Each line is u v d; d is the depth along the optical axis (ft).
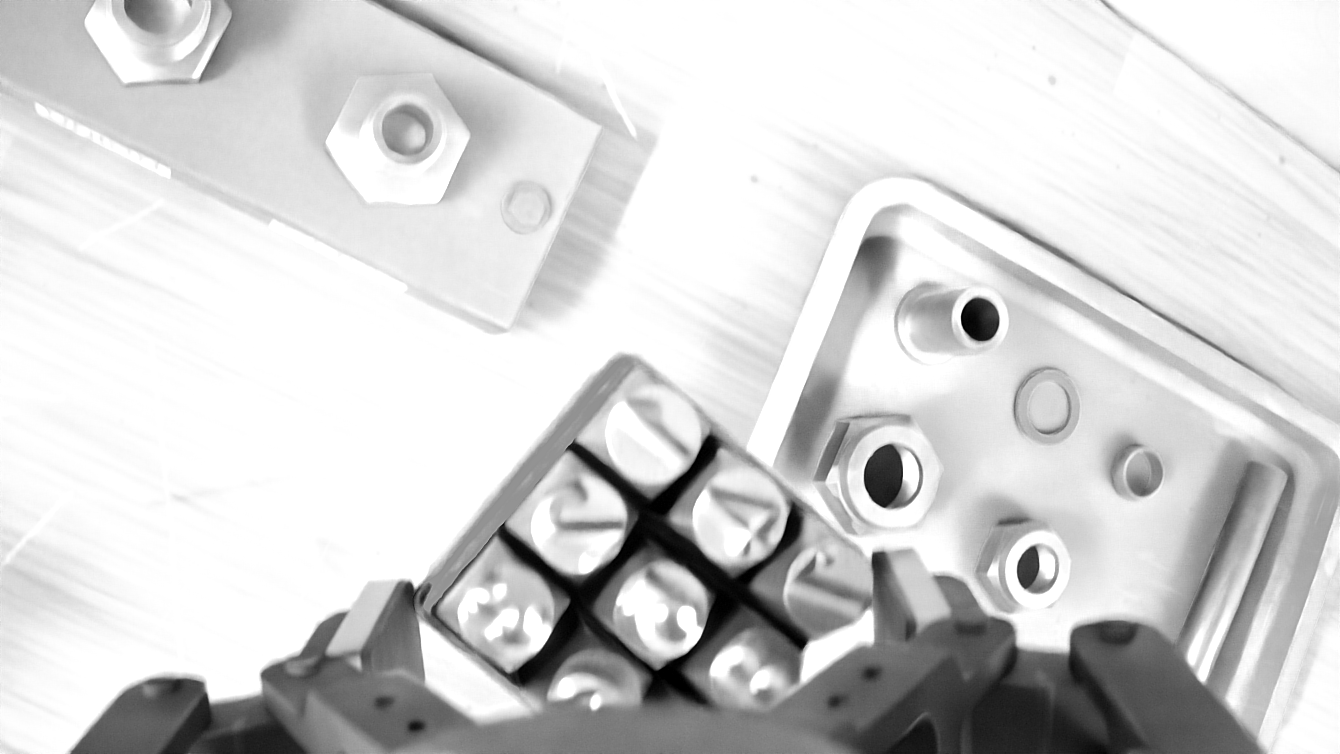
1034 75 1.593
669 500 0.768
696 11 1.475
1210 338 1.663
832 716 0.530
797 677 0.722
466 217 1.330
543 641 0.705
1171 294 1.646
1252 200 1.685
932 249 1.534
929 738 0.576
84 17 1.228
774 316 1.497
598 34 1.444
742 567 0.733
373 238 1.305
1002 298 1.562
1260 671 1.644
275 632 1.346
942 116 1.558
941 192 1.476
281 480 1.349
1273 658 1.633
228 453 1.335
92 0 1.230
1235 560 1.603
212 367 1.331
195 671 1.323
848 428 1.462
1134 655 0.601
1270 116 1.718
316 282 1.360
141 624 1.309
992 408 1.558
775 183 1.499
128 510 1.307
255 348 1.343
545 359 1.425
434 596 0.755
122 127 1.238
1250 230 1.683
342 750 0.564
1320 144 1.722
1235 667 1.658
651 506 0.803
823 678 0.565
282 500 1.349
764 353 1.493
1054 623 1.580
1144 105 1.638
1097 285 1.531
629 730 0.368
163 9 1.224
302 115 1.286
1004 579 1.510
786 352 1.433
